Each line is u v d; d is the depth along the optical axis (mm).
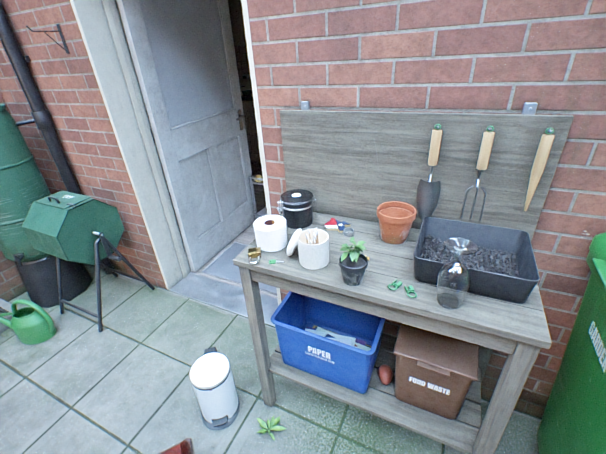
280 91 1223
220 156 2512
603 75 815
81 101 1767
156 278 2301
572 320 1133
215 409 1396
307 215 1246
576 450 929
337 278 984
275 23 1115
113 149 1837
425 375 1095
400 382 1174
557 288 1106
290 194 1264
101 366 1769
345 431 1389
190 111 2168
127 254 2327
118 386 1653
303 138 1238
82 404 1580
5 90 2047
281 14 1092
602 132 867
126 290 2327
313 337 1197
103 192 2090
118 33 1676
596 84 829
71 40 1586
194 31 4429
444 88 982
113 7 1632
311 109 1201
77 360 1815
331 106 1162
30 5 1600
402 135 1071
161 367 1736
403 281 952
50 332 1955
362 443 1345
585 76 831
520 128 919
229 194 2694
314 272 1017
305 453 1326
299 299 1501
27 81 1810
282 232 1115
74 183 2123
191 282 2355
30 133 2152
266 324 1957
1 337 2005
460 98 975
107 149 1861
